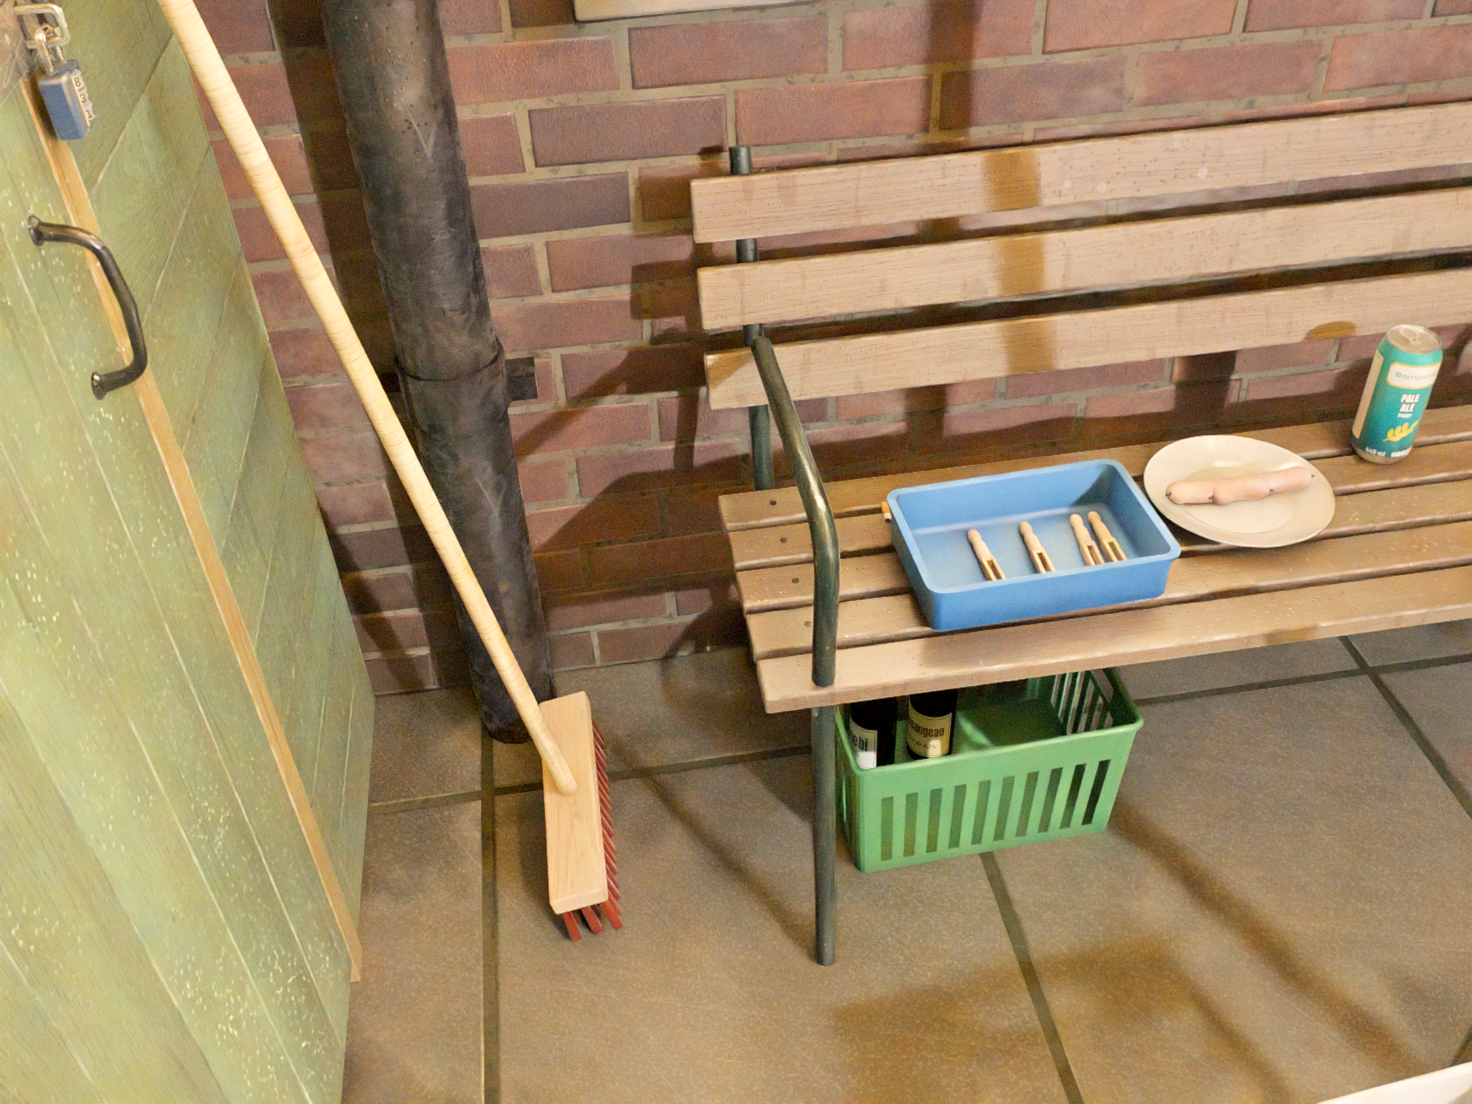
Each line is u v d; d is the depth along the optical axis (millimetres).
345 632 1716
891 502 1416
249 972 1141
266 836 1242
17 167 864
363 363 1236
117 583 948
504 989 1543
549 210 1492
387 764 1816
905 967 1546
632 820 1725
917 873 1646
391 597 1804
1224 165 1463
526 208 1487
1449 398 1861
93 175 1002
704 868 1663
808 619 1370
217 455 1238
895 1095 1428
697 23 1390
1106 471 1459
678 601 1882
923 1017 1497
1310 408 1832
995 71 1468
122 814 904
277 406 1499
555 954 1576
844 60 1436
